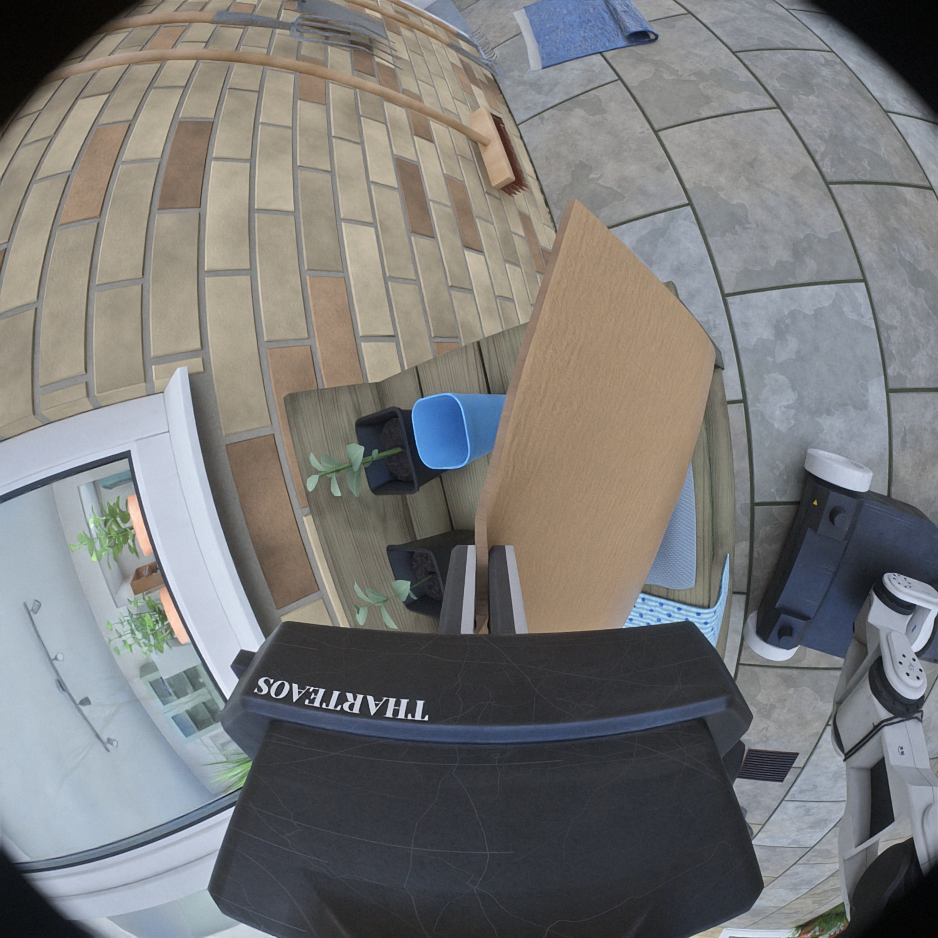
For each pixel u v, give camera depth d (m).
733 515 0.673
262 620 0.387
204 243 0.314
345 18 0.285
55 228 0.139
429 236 0.604
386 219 0.526
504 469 0.121
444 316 0.628
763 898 0.765
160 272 0.276
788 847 0.748
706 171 0.627
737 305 0.744
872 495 0.543
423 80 0.570
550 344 0.116
